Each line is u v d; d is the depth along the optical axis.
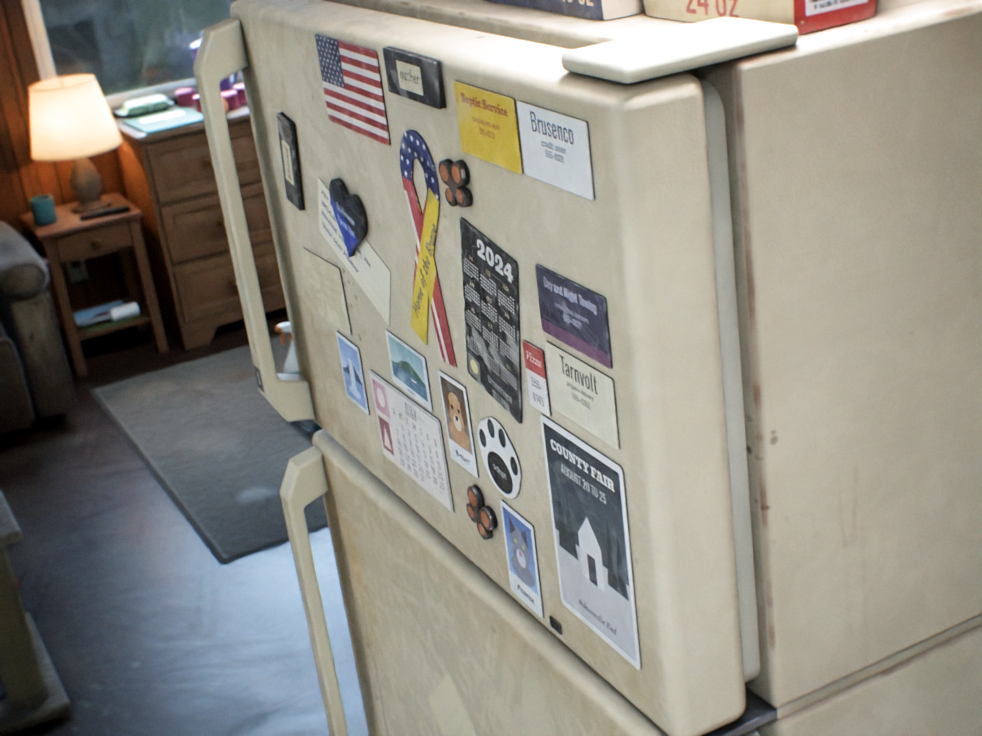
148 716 3.271
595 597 1.014
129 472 4.508
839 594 0.999
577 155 0.856
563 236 0.905
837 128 0.880
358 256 1.258
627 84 0.815
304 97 1.269
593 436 0.948
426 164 1.063
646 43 0.849
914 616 1.043
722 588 0.944
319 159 1.280
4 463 4.689
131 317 5.451
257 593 3.723
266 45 1.322
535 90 0.885
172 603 3.727
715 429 0.902
